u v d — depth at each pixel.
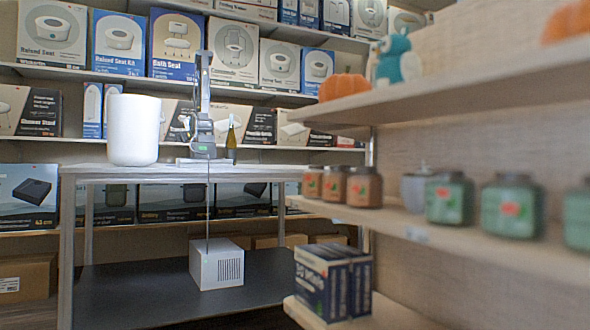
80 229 2.364
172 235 3.011
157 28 2.647
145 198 2.586
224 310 1.643
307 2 3.249
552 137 0.703
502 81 0.505
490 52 0.827
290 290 1.915
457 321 0.883
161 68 2.655
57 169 2.355
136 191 2.890
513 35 0.780
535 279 0.723
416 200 0.743
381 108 0.785
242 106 2.942
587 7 0.443
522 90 0.566
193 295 1.816
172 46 2.695
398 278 1.072
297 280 1.016
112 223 2.481
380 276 1.144
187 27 2.750
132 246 2.866
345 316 0.901
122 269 2.212
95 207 2.435
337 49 3.739
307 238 3.225
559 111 0.694
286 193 3.110
